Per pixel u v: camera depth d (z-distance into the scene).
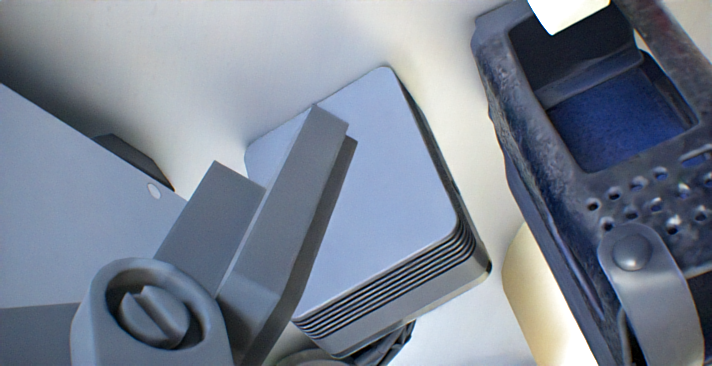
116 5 0.325
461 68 0.380
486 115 0.400
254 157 0.374
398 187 0.331
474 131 0.405
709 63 0.319
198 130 0.369
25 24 0.322
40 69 0.335
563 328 0.415
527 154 0.324
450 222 0.313
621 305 0.277
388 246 0.320
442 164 0.350
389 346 0.466
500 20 0.357
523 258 0.446
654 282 0.268
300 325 0.327
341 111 0.365
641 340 0.273
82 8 0.323
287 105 0.372
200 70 0.351
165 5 0.329
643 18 0.332
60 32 0.327
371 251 0.322
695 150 0.294
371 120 0.355
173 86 0.353
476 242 0.325
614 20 0.377
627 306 0.272
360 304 0.324
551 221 0.332
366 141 0.350
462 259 0.321
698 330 0.270
